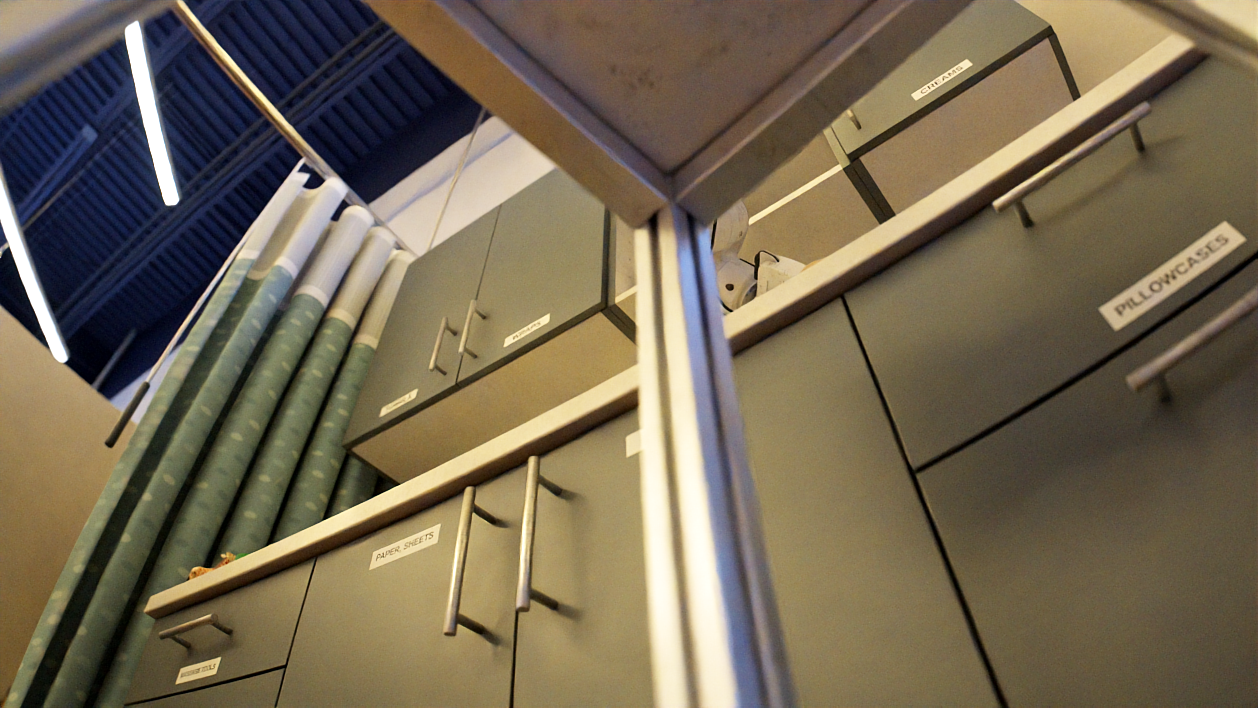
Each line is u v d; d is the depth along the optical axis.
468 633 0.556
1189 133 0.596
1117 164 0.620
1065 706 0.311
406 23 0.435
